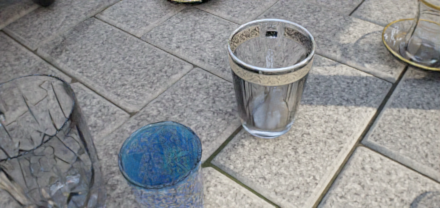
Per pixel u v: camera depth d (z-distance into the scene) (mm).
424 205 312
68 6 590
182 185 241
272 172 344
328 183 339
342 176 339
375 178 335
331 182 339
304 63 300
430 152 351
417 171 342
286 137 373
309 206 320
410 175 335
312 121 387
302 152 359
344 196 323
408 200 316
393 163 346
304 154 357
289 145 366
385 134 370
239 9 557
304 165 348
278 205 325
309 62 307
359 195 323
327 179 338
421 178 332
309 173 341
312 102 407
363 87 420
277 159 354
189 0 539
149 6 577
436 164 340
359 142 371
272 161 353
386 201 317
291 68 295
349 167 346
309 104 405
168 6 574
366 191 326
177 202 253
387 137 367
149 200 247
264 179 339
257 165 351
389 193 323
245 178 342
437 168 337
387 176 336
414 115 386
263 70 295
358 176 337
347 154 361
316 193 327
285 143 368
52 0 572
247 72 305
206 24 531
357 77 433
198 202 278
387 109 394
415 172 339
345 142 365
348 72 440
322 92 418
